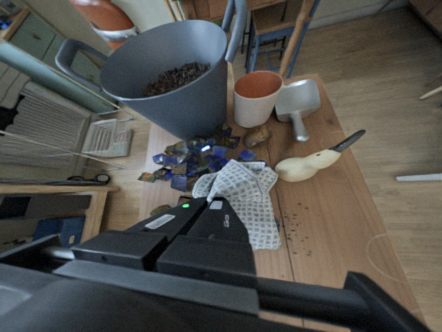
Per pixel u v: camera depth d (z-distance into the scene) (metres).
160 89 0.178
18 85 0.723
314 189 0.180
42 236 0.850
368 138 0.873
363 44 1.105
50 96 1.038
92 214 0.920
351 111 0.951
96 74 1.263
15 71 0.720
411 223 0.702
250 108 0.168
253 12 0.802
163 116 0.144
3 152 0.805
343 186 0.174
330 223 0.165
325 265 0.153
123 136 1.315
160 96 0.110
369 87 0.979
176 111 0.135
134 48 0.156
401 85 0.937
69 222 0.828
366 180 0.802
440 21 0.788
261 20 0.764
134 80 0.174
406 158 0.796
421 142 0.807
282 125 0.218
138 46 0.156
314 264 0.155
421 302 0.611
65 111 1.128
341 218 0.164
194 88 0.113
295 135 0.178
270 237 0.133
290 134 0.211
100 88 0.136
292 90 0.228
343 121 0.940
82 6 0.340
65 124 1.191
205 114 0.158
